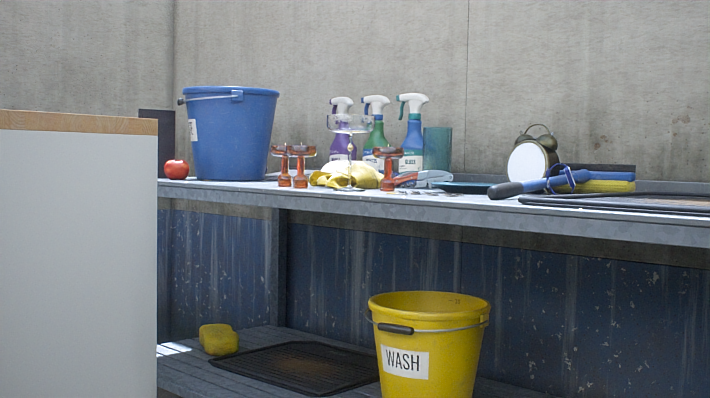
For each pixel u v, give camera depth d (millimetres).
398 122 2345
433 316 1660
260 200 1747
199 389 1943
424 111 2274
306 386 1968
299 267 2675
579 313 1942
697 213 1102
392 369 1728
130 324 1726
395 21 2344
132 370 1736
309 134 2623
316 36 2588
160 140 2249
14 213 1491
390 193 1579
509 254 2082
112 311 1686
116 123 1671
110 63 2993
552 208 1231
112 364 1692
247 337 2510
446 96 2217
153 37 3122
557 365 1989
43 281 1548
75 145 1592
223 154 2175
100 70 2964
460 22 2176
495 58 2098
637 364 1839
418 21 2281
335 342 2472
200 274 3092
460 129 2185
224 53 2946
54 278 1568
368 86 2428
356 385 1993
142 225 1740
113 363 1694
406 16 2313
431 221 1406
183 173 2121
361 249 2466
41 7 2784
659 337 1801
